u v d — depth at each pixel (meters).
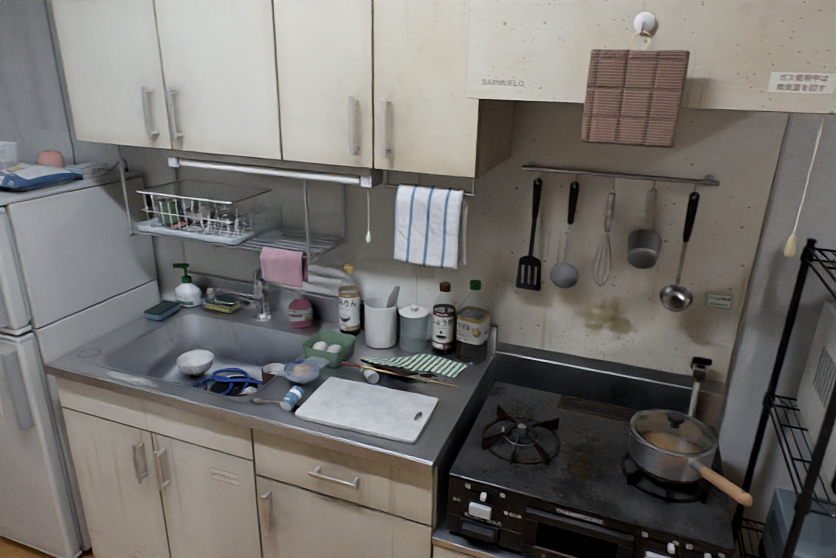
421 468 1.333
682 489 1.317
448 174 1.333
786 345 1.487
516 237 1.701
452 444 1.474
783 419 1.606
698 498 1.287
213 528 1.703
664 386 1.674
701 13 0.939
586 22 1.000
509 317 1.790
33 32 2.089
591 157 1.559
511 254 1.723
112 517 1.864
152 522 1.798
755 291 1.527
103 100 1.612
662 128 0.969
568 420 1.564
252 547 1.669
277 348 1.965
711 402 1.641
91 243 1.931
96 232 1.943
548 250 1.680
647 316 1.642
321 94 1.380
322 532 1.548
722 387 1.624
